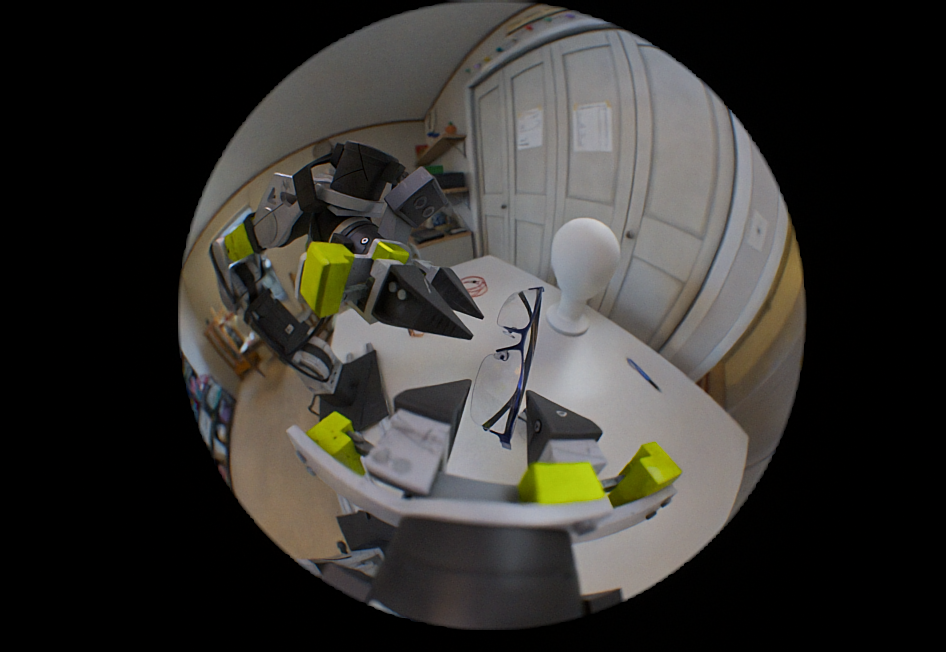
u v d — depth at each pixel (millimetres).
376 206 113
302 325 184
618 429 235
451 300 152
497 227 1186
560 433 54
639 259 503
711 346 283
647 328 560
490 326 487
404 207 104
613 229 539
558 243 328
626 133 267
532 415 86
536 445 64
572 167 532
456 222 1511
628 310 624
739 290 157
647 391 279
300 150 512
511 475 205
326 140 650
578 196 597
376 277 83
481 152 903
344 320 540
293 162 540
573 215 666
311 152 631
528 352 135
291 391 860
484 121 703
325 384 205
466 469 215
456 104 708
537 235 915
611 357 372
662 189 295
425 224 1872
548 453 51
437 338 458
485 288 647
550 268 946
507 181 879
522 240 1038
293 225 77
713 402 178
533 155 640
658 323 509
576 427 57
